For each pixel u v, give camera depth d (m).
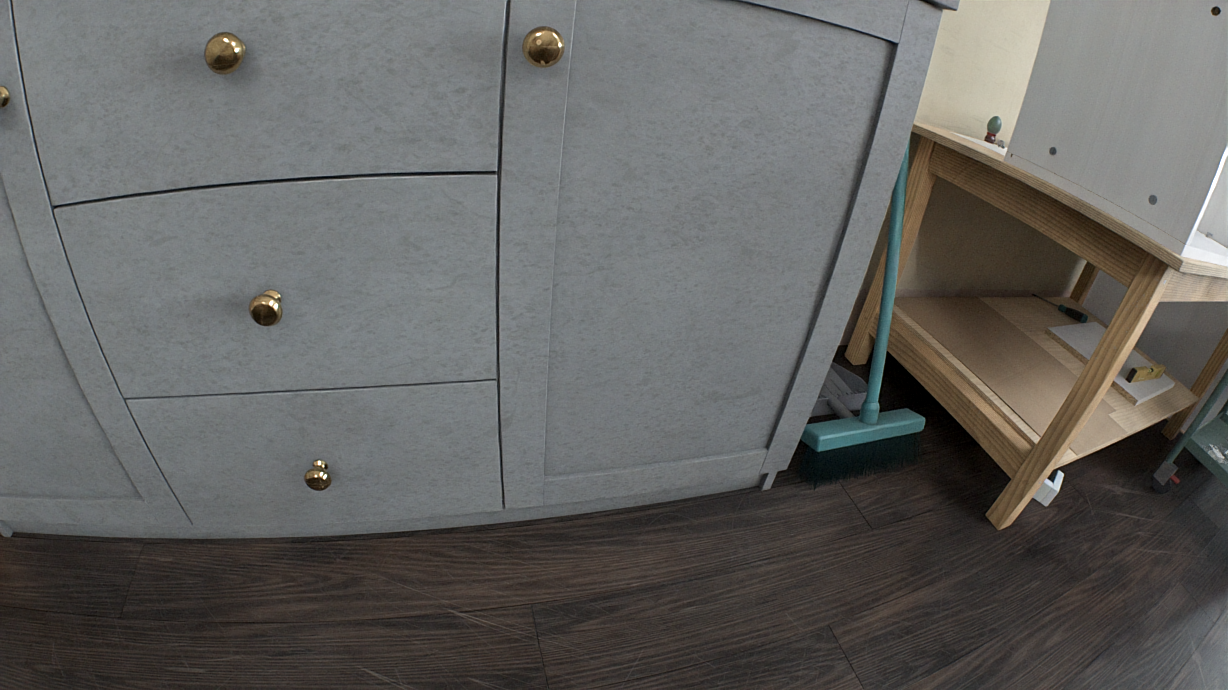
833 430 0.890
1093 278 1.459
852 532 0.846
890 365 1.315
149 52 0.302
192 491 0.553
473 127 0.434
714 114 0.496
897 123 0.544
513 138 0.450
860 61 0.498
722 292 0.623
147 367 0.449
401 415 0.583
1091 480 1.003
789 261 0.624
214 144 0.366
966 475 0.990
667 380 0.677
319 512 0.632
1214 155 0.446
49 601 0.463
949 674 0.623
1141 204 0.569
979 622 0.697
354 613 0.615
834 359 1.303
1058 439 0.747
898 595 0.742
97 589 0.512
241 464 0.554
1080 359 1.139
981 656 0.645
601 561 0.754
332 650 0.564
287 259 0.445
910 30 0.481
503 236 0.501
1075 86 0.640
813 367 0.732
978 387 0.966
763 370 0.717
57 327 0.385
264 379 0.505
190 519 0.577
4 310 0.354
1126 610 0.696
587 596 0.702
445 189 0.458
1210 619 0.650
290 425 0.546
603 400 0.666
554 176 0.481
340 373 0.530
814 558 0.796
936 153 0.978
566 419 0.667
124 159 0.338
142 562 0.575
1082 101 0.634
